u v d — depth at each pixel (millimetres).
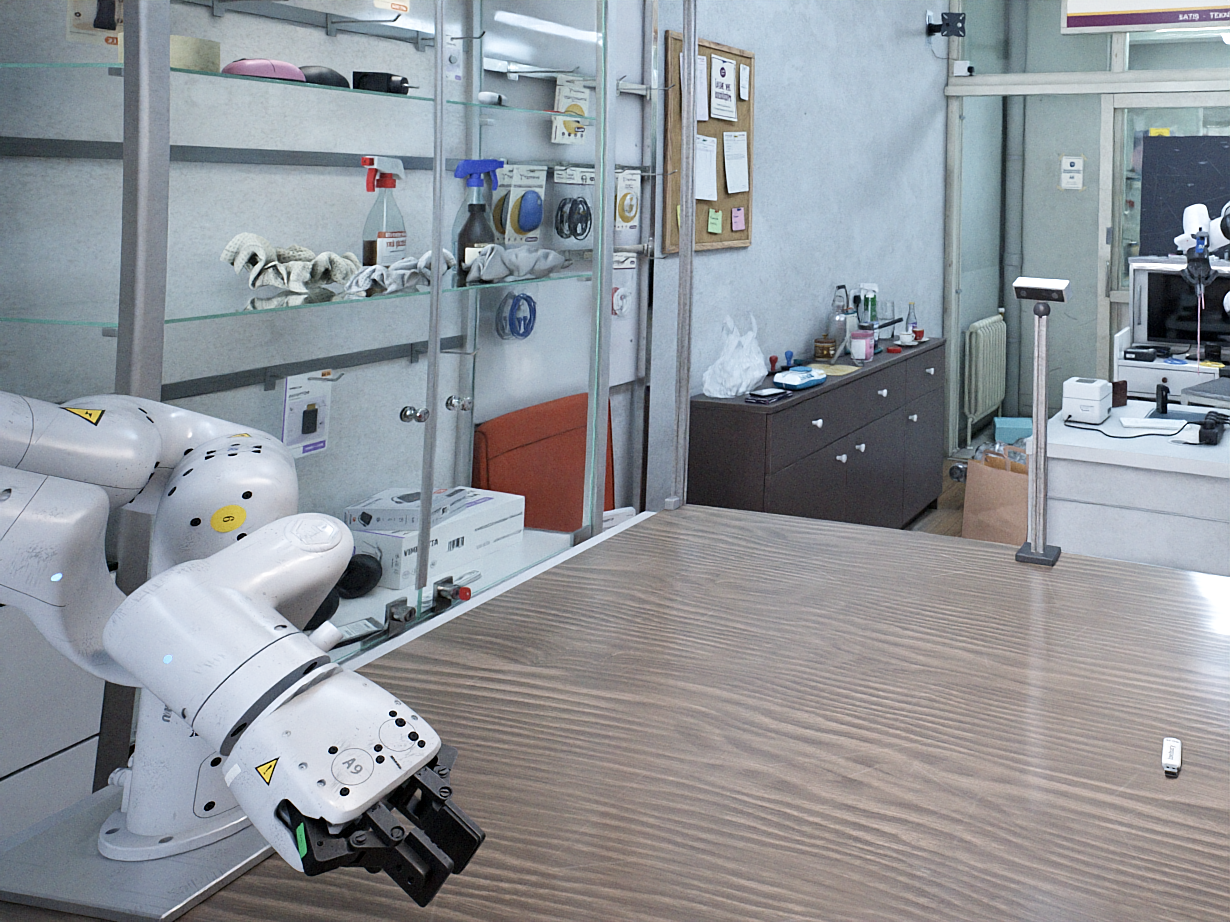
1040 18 6791
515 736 1126
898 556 1634
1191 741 1125
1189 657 1317
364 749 805
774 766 1062
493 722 1155
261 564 872
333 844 759
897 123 5046
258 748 779
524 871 921
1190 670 1283
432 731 851
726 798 1012
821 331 4300
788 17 3983
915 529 4522
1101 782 1045
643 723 1145
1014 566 1601
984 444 4930
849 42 4508
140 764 969
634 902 880
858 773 1051
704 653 1303
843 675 1247
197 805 969
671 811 994
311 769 775
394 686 1241
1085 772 1061
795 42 4039
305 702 811
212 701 797
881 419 4099
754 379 3451
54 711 1379
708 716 1157
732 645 1324
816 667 1266
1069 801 1013
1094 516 3045
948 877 906
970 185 6156
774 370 3795
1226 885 911
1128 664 1291
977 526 3974
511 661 1292
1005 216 6746
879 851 937
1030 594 1495
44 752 1375
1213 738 1133
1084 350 6676
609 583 1526
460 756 1093
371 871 777
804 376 3522
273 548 887
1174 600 1491
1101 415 3311
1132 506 3008
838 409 3720
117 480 940
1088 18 5399
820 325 4290
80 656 852
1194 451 3004
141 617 815
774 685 1223
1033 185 6799
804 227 4136
